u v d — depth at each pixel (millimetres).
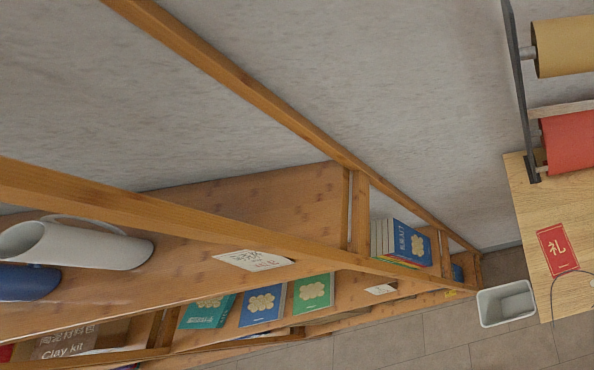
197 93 343
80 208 188
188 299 401
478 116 504
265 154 460
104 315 387
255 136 423
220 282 413
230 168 469
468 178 698
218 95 352
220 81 316
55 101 312
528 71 439
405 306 1187
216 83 338
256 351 1213
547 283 518
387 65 371
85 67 291
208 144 415
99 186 195
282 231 449
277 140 440
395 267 556
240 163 464
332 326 1141
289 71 347
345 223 471
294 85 365
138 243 411
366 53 350
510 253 1451
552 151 499
